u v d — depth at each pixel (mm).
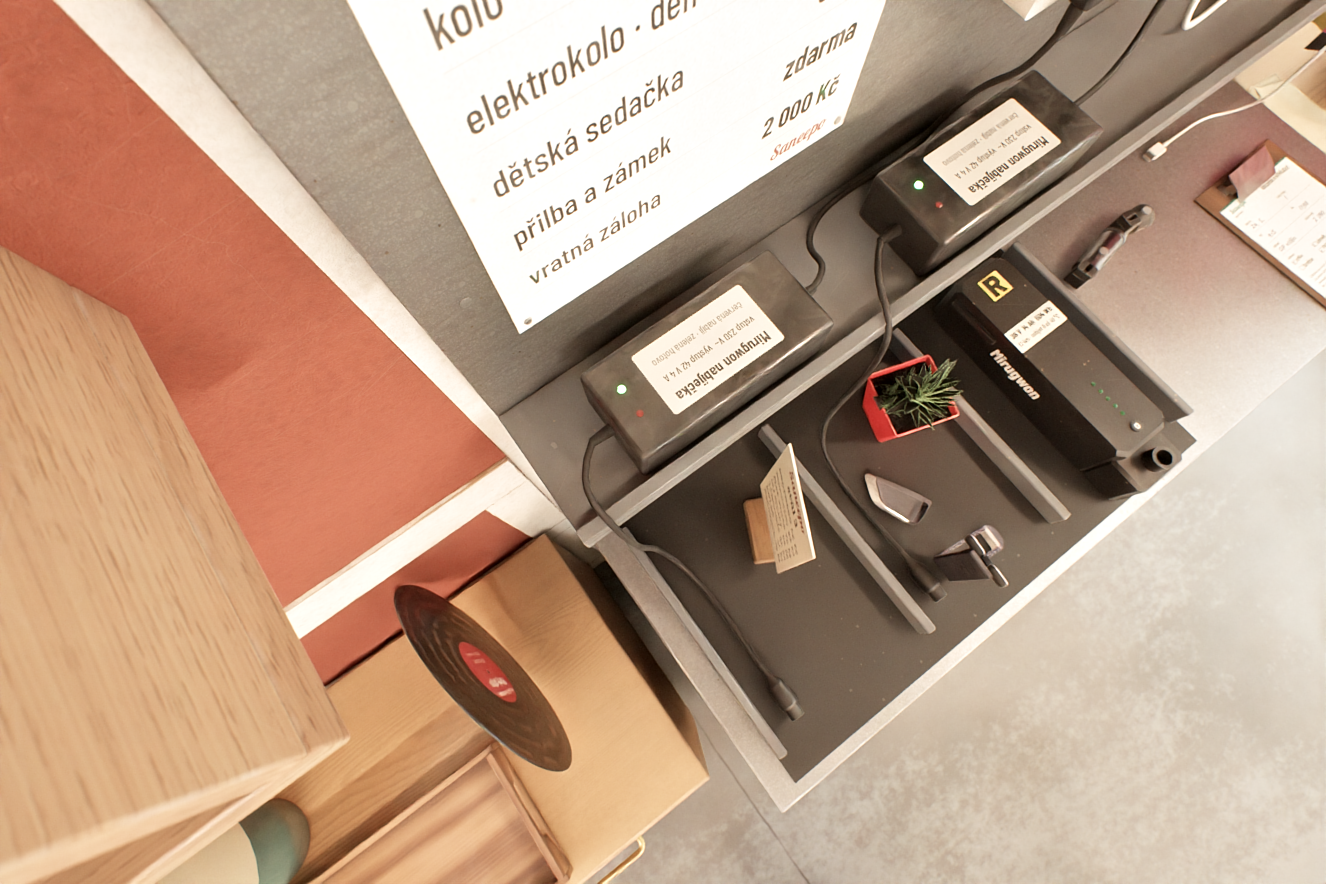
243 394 316
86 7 165
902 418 670
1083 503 708
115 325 227
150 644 147
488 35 225
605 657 864
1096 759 1448
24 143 179
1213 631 1523
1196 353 762
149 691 138
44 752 110
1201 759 1445
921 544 698
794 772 636
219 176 221
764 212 495
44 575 133
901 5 379
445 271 317
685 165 370
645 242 413
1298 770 1435
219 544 198
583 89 274
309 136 217
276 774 166
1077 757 1450
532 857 790
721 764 1459
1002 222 535
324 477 429
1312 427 1663
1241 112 861
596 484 476
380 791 822
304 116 210
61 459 159
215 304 262
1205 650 1511
